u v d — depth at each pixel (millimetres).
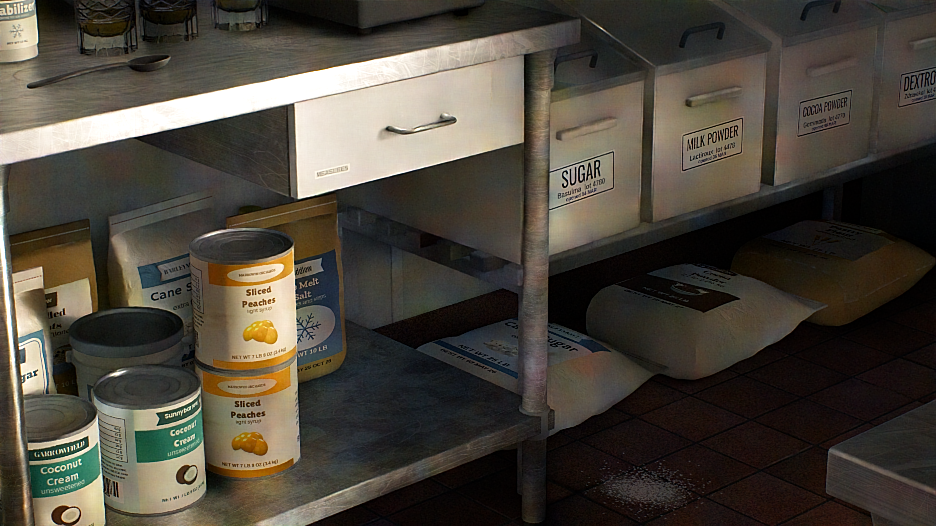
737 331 3807
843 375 3837
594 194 3254
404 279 3762
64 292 3019
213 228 3220
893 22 3721
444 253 3287
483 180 3190
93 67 2504
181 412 2707
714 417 3642
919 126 3868
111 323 2963
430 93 2744
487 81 2815
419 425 3036
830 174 3669
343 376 3229
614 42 3344
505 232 3179
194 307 2800
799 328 4085
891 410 3677
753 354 3897
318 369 3205
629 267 4204
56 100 2403
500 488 3355
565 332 3677
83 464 2621
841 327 4089
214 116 2454
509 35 2773
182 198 3180
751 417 3645
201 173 3364
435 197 3296
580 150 3202
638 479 3387
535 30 2807
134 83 2486
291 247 2786
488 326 3709
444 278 3837
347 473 2870
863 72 3692
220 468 2850
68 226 3043
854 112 3705
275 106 2517
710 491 3345
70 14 2903
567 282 4078
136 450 2700
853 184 4701
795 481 3377
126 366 2872
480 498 3318
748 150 3507
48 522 2616
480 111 2821
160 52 2657
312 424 3041
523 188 3129
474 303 3902
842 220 4708
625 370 3611
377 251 3695
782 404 3704
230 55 2637
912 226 4640
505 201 3161
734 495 3326
